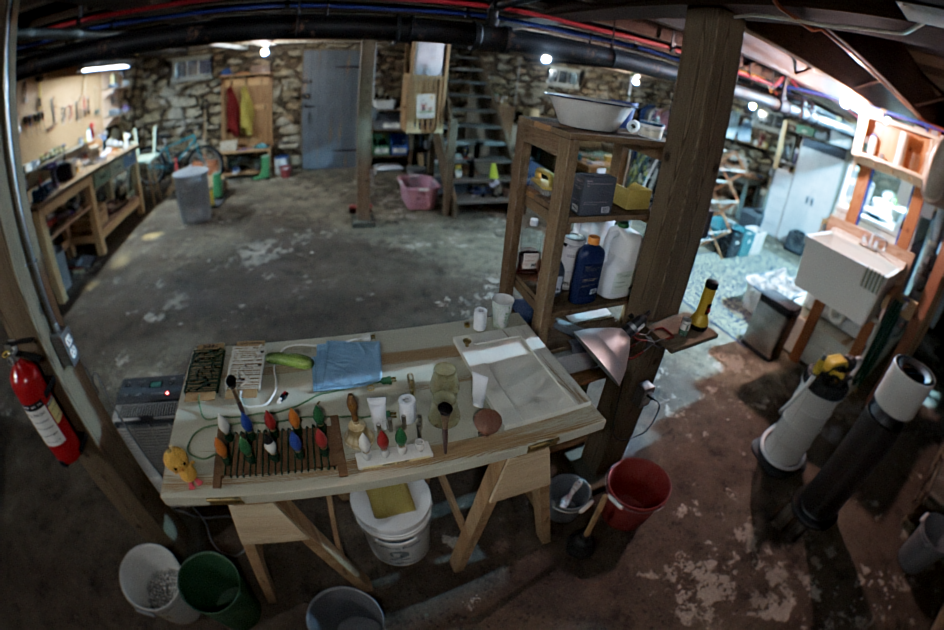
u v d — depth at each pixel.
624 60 1.784
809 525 1.438
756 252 5.021
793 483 1.730
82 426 0.625
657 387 2.495
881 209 2.915
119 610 0.576
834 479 1.390
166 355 1.974
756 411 2.297
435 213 4.936
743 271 4.417
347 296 3.029
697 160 1.181
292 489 0.740
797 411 1.745
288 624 0.895
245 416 0.775
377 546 1.193
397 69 6.232
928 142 1.728
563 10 1.664
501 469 1.062
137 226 3.490
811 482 1.569
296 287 3.020
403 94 4.627
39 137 1.936
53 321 0.568
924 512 1.178
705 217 1.303
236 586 0.947
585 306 1.531
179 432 0.765
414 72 4.439
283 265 3.300
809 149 5.076
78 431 0.616
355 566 1.103
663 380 2.564
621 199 1.502
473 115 6.757
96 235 2.690
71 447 0.546
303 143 5.987
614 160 1.736
